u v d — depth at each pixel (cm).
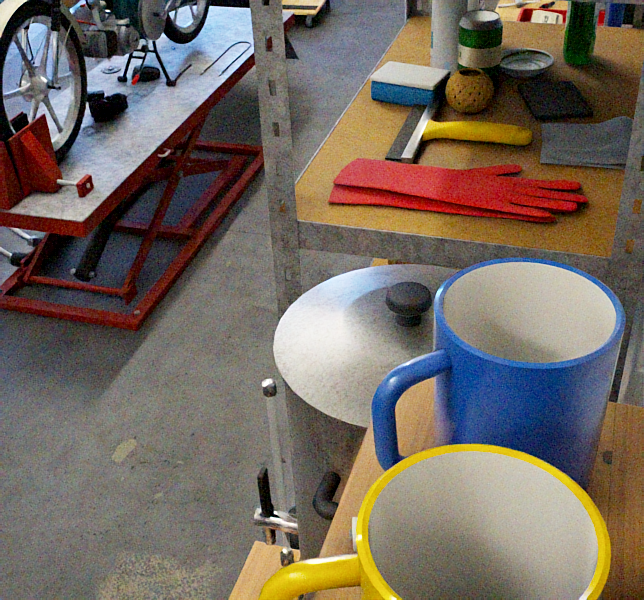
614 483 42.6
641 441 44.8
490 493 32.7
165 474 265.2
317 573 29.0
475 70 132.1
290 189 107.1
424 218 108.8
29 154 287.7
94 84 370.2
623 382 123.2
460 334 42.4
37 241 362.2
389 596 26.8
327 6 611.8
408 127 128.2
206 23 427.6
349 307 82.3
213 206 395.3
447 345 37.4
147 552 242.1
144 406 290.0
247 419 283.1
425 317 80.2
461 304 41.5
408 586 34.8
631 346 117.8
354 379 75.2
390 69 137.8
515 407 36.5
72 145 318.1
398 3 615.7
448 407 39.2
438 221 108.1
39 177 292.0
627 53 150.1
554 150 119.0
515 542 33.5
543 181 111.7
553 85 138.1
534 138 125.4
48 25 297.8
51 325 328.0
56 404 292.5
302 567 29.2
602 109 132.4
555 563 32.2
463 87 129.5
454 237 105.0
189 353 311.5
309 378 76.5
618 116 130.2
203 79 370.0
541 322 42.8
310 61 533.4
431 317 80.2
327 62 531.0
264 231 376.2
